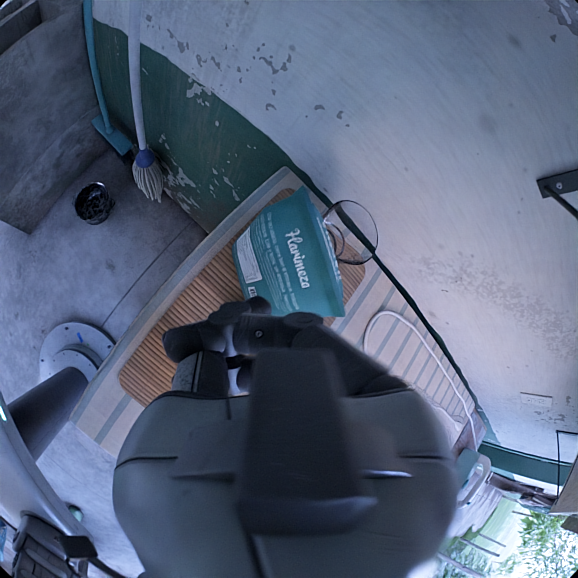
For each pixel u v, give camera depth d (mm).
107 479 856
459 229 315
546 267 227
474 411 665
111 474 874
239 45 261
